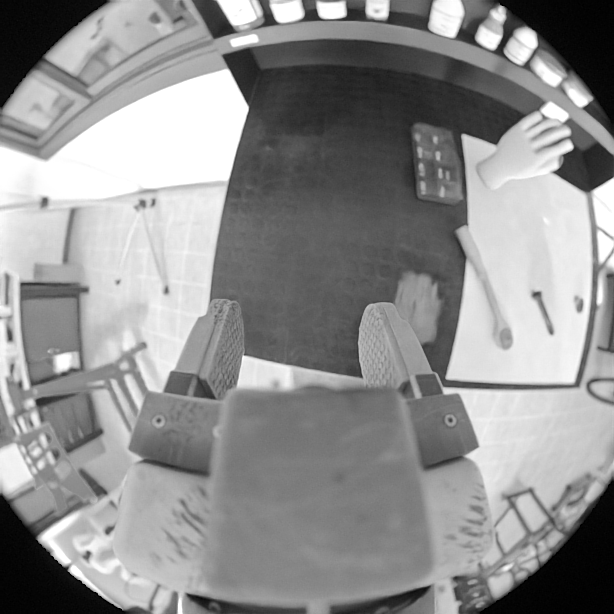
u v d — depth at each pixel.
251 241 0.440
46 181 0.921
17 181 0.718
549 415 1.020
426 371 0.073
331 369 0.424
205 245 1.443
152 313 1.558
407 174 0.379
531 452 1.049
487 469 1.141
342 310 0.415
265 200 0.431
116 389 1.722
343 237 0.409
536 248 0.329
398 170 0.381
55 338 1.339
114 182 1.241
